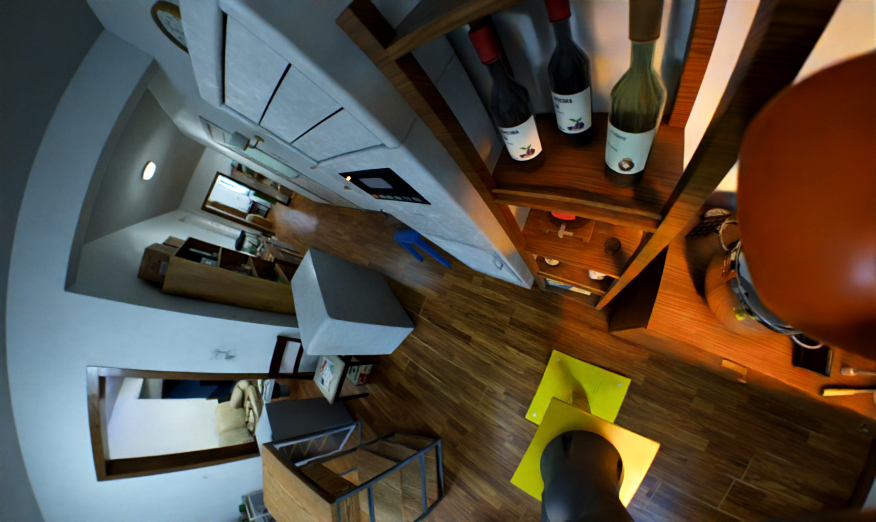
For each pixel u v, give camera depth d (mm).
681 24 157
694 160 160
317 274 1469
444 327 1761
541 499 488
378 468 1197
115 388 1825
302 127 423
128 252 1179
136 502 778
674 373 850
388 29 183
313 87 272
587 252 627
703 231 384
